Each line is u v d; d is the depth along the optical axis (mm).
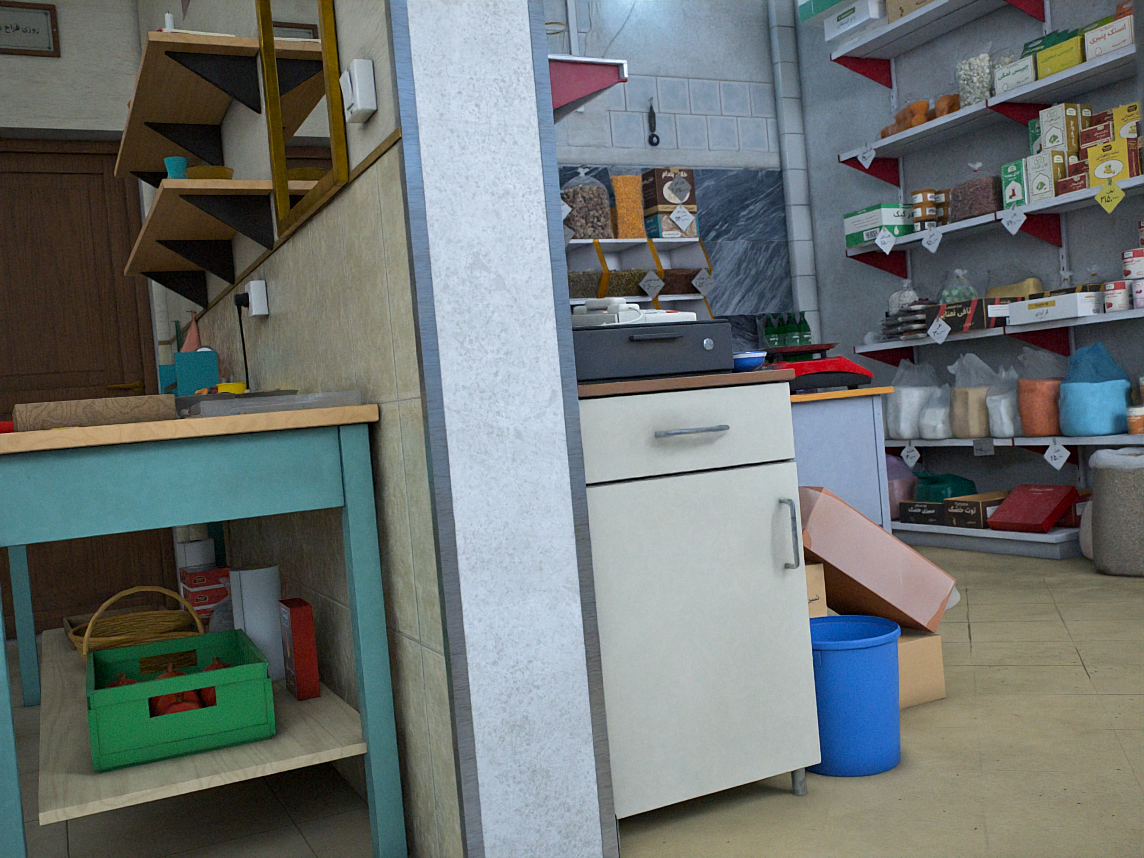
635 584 1865
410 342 1687
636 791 1860
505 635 1689
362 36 1766
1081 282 4586
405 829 1895
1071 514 4422
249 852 2009
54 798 1727
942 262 5271
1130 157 3945
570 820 1733
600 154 5583
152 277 3495
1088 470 4639
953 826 1848
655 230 5429
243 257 2920
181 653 2379
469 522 1666
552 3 5493
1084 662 2788
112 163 4785
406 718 1900
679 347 1920
